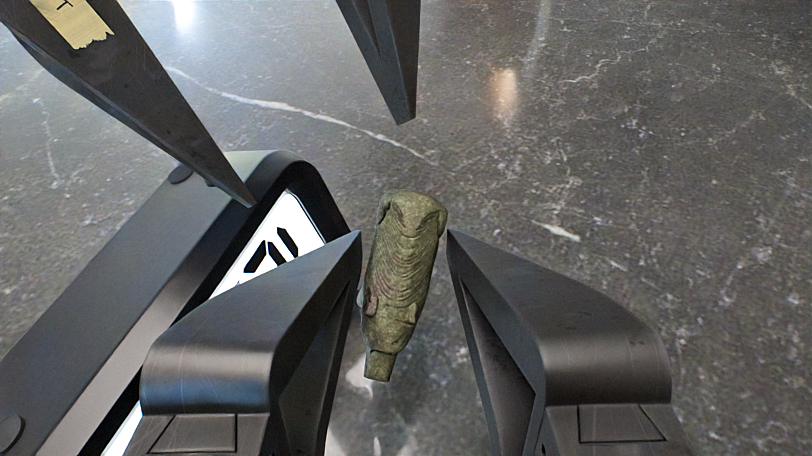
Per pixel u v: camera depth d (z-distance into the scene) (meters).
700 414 0.184
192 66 0.310
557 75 0.311
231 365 0.071
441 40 0.333
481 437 0.178
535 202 0.246
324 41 0.330
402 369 0.192
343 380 0.189
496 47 0.329
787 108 0.295
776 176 0.260
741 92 0.304
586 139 0.275
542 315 0.081
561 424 0.069
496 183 0.254
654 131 0.280
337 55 0.320
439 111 0.288
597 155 0.267
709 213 0.244
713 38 0.340
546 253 0.227
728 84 0.308
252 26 0.339
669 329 0.205
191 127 0.102
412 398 0.186
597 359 0.071
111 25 0.089
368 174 0.256
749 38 0.341
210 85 0.299
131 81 0.093
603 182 0.255
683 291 0.216
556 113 0.288
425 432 0.178
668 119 0.287
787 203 0.249
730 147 0.273
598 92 0.301
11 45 0.321
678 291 0.216
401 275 0.127
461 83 0.304
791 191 0.254
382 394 0.186
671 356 0.198
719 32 0.345
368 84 0.302
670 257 0.227
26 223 0.233
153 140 0.114
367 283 0.132
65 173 0.253
